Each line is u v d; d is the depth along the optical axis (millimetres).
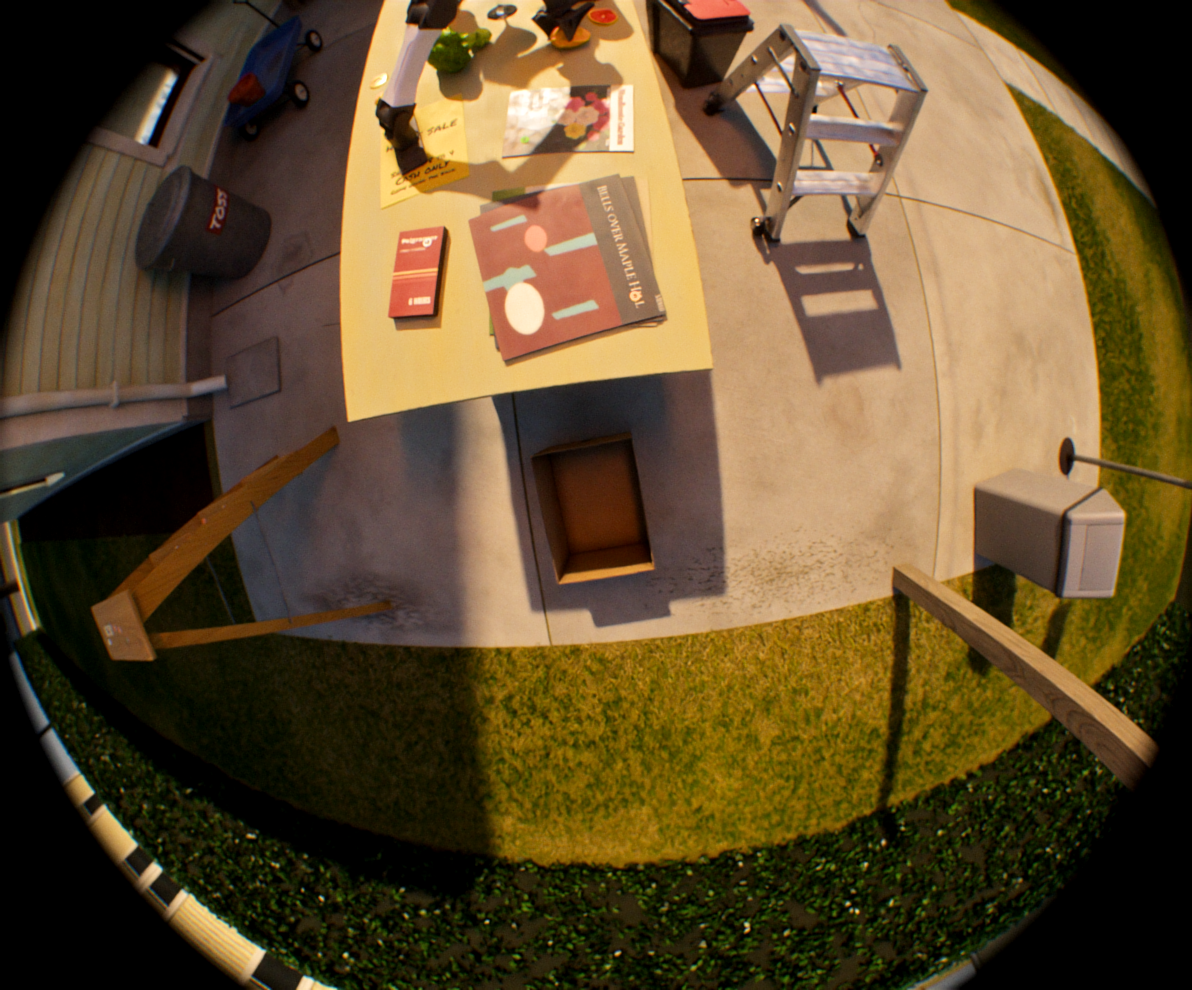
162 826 1206
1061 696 541
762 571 1633
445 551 1689
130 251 893
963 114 1169
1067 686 540
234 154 1400
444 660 1754
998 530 1356
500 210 760
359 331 823
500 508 1648
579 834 1906
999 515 1341
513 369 821
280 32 986
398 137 673
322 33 1248
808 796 1819
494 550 1675
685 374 1537
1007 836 1057
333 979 719
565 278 778
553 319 791
